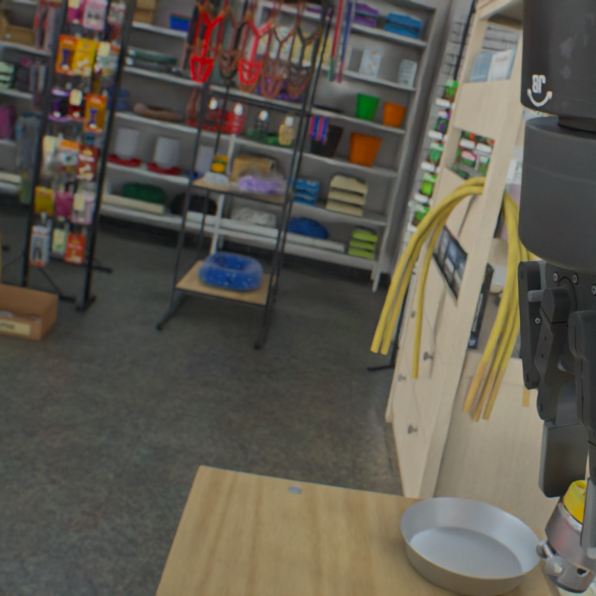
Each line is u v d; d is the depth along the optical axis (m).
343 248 5.447
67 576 1.715
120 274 4.243
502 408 2.356
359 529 0.847
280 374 3.523
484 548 0.879
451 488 2.373
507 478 2.419
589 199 0.253
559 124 0.286
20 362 2.749
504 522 0.910
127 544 1.937
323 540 0.802
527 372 0.352
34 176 3.361
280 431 2.946
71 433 2.390
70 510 1.983
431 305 2.765
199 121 3.636
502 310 2.173
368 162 5.393
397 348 4.045
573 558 0.321
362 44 5.492
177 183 5.341
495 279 4.090
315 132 3.885
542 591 0.825
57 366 2.835
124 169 4.834
